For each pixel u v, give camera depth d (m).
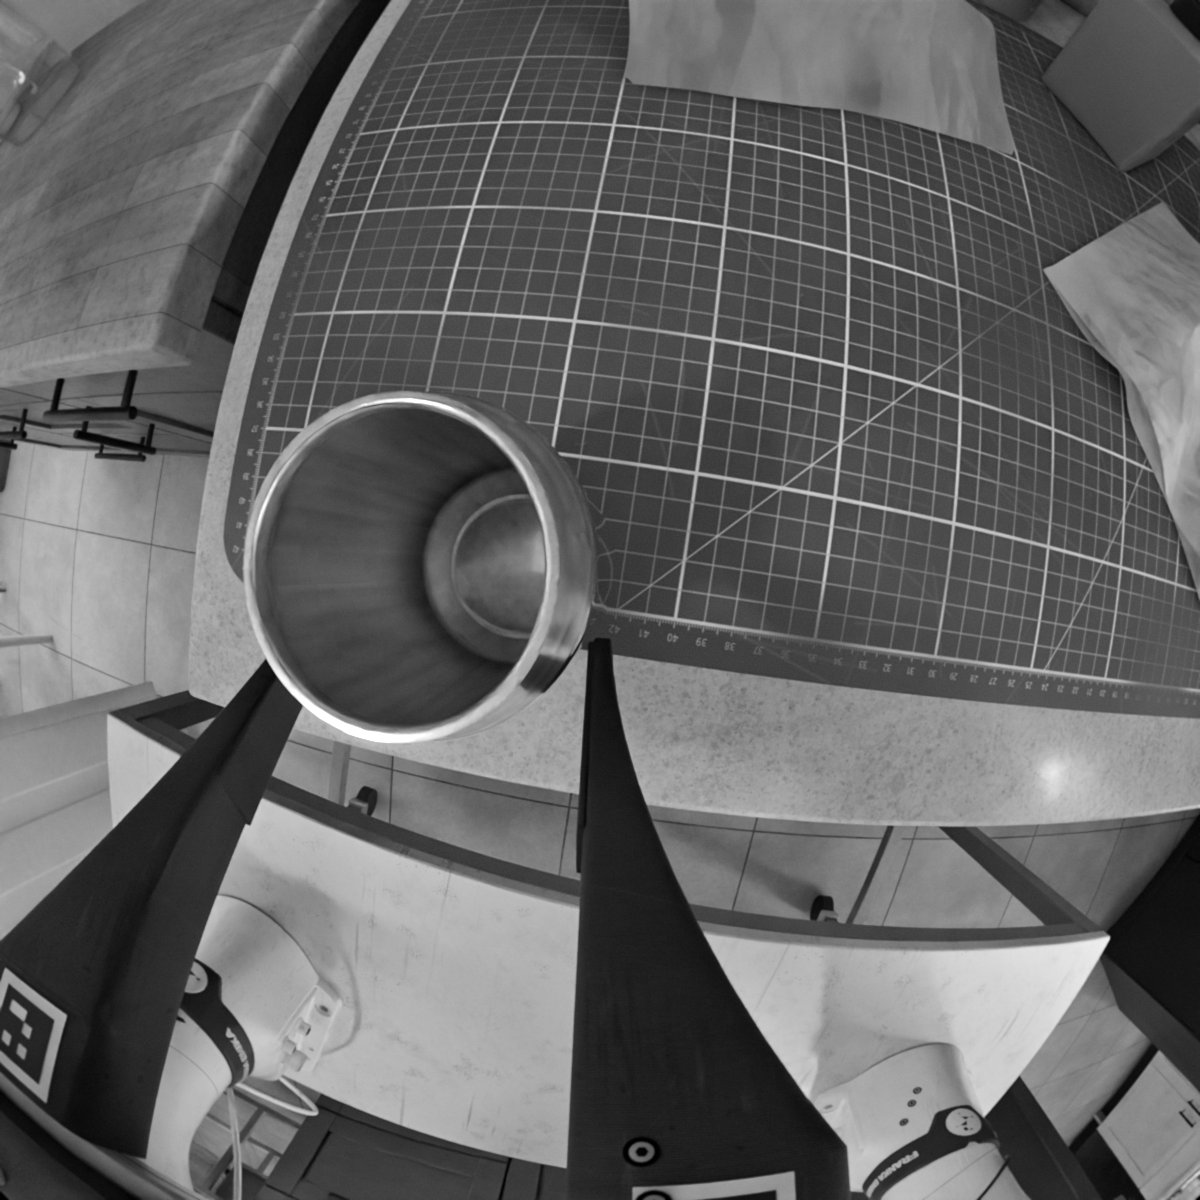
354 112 0.206
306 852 0.397
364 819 0.427
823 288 0.197
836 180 0.195
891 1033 0.373
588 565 0.103
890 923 1.109
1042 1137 0.592
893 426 0.197
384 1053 0.402
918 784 0.203
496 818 1.153
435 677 0.158
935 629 0.199
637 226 0.201
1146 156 0.155
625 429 0.203
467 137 0.203
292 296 0.210
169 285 0.218
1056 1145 0.539
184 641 1.189
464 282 0.205
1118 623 0.192
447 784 1.156
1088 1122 1.064
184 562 1.183
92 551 1.206
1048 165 0.185
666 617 0.205
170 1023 0.056
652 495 0.204
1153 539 0.190
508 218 0.203
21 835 0.592
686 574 0.204
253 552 0.094
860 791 0.205
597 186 0.201
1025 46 0.179
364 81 0.205
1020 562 0.195
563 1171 0.742
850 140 0.193
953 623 0.198
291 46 0.212
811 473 0.200
